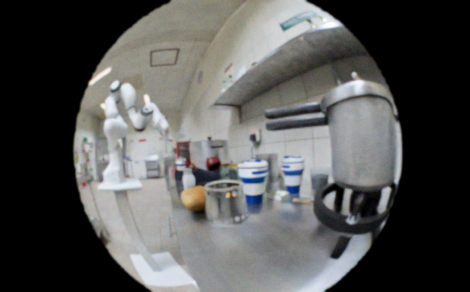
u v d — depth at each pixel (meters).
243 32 1.072
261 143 1.013
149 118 0.778
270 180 0.719
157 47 1.731
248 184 0.424
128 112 0.732
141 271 0.445
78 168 1.311
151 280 0.385
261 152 1.019
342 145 0.168
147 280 0.339
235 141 1.368
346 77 0.385
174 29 1.371
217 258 0.177
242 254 0.188
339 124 0.170
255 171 0.414
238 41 1.182
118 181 0.577
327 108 0.207
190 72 3.182
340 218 0.130
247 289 0.097
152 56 1.971
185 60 2.565
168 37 1.551
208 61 2.164
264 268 0.144
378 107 0.088
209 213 0.311
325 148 0.565
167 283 0.467
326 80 0.497
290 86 0.718
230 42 1.352
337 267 0.075
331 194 0.397
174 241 1.253
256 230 0.271
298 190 0.486
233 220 0.301
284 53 0.456
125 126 0.693
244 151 1.230
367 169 0.117
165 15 0.807
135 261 0.562
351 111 0.138
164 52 2.007
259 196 0.433
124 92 0.652
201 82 2.562
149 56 1.920
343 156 0.166
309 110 0.253
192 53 2.348
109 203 1.759
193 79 3.341
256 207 0.407
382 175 0.089
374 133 0.104
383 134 0.088
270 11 0.635
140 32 0.916
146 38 1.248
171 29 1.336
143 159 5.172
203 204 0.362
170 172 1.286
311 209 0.327
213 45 1.943
